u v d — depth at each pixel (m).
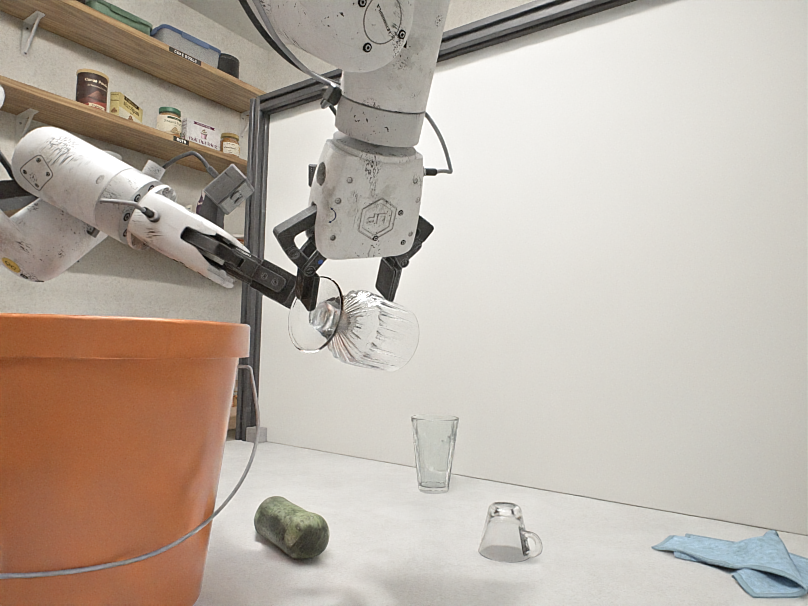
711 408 0.886
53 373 0.440
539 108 1.086
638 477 0.940
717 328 0.889
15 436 0.442
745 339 0.866
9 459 0.444
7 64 1.590
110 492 0.458
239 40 2.251
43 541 0.446
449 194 1.190
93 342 0.438
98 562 0.457
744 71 0.891
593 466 0.983
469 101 1.177
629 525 0.834
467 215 1.162
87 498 0.451
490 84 1.152
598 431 0.982
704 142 0.917
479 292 1.134
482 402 1.113
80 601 0.454
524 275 1.081
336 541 0.737
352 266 1.331
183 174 2.036
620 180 0.990
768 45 0.875
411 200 0.521
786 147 0.852
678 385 0.915
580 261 1.021
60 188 0.562
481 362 1.121
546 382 1.042
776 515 0.829
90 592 0.456
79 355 0.434
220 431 0.548
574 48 1.054
